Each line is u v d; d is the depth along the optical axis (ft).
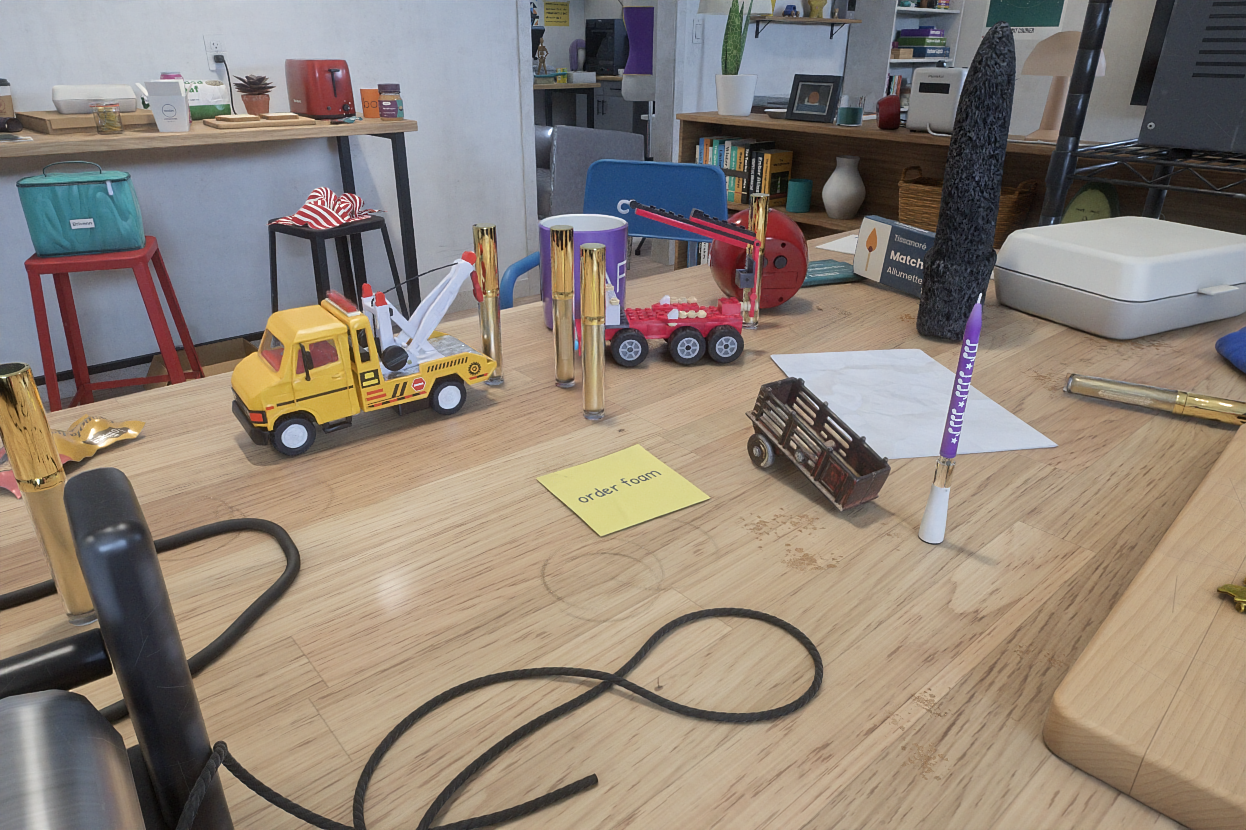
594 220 2.493
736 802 0.927
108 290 9.308
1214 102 2.982
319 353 1.748
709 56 14.196
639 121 23.165
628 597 1.269
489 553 1.377
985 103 2.032
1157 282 2.309
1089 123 15.975
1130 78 15.253
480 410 1.914
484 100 11.637
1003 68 2.028
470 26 11.138
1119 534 1.443
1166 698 0.982
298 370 1.662
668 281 2.970
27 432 1.066
